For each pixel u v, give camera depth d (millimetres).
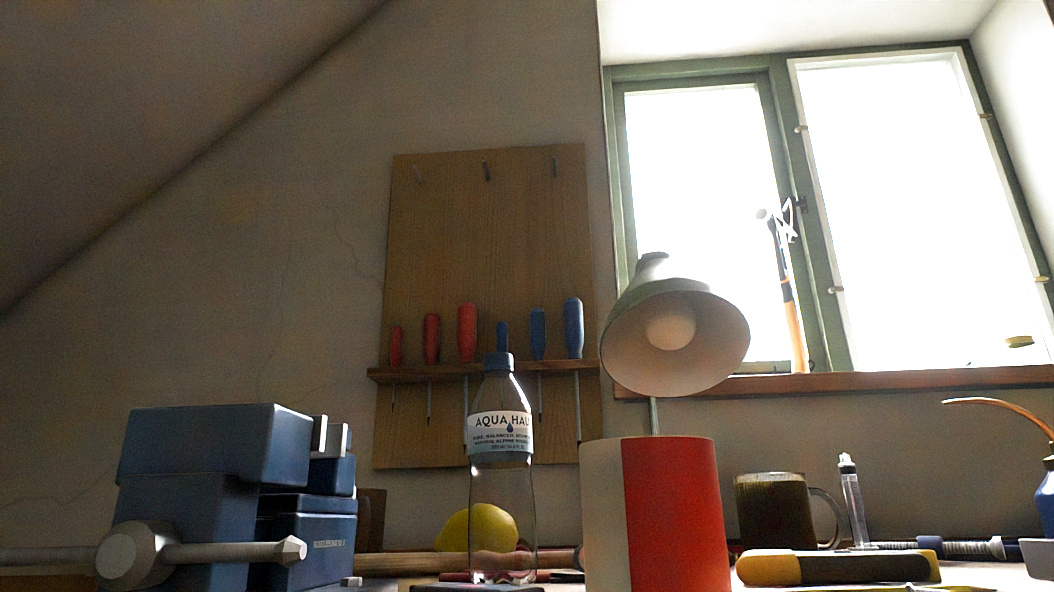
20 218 1083
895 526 920
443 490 993
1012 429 955
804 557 502
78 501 1036
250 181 1238
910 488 937
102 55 1010
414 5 1370
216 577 318
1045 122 1243
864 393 1009
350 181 1218
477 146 1223
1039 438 947
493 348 1055
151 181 1230
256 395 1077
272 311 1132
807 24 1414
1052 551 472
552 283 1088
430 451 1001
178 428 356
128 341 1134
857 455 960
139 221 1226
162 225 1218
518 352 1048
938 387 970
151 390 1096
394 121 1261
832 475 953
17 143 1001
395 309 1095
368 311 1116
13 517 1035
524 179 1169
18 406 1106
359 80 1307
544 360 1005
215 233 1201
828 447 968
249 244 1186
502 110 1249
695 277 599
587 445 442
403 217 1161
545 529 959
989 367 970
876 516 927
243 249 1183
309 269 1156
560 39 1302
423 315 1087
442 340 1067
